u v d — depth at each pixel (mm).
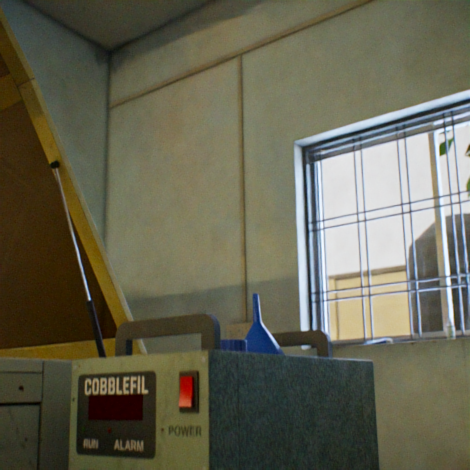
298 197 3264
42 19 3886
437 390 2672
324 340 1223
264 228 3341
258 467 901
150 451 872
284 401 984
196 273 3580
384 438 2779
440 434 2637
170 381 869
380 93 3044
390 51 3045
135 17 3964
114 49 4325
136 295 3845
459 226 4675
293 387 1013
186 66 3878
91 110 4141
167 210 3793
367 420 1239
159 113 3962
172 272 3693
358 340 3106
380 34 3092
